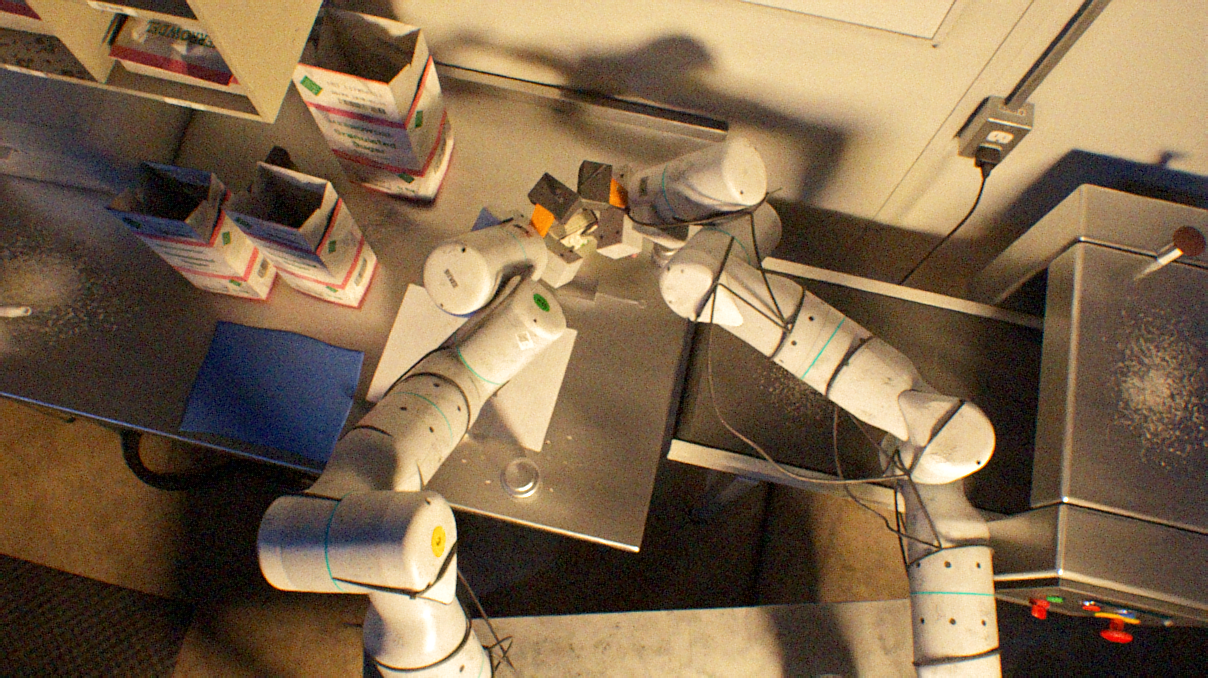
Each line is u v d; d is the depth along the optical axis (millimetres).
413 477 960
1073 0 1110
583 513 1383
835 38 1287
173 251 1308
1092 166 1430
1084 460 1211
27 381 1444
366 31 1314
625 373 1453
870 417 1160
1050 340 1334
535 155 1576
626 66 1474
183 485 2254
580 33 1418
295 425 1423
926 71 1308
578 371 1454
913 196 1651
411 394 1039
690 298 1207
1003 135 1335
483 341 1156
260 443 1413
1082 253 1308
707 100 1513
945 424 1101
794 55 1345
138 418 1426
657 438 1420
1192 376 1249
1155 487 1200
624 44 1419
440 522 867
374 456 943
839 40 1289
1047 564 1192
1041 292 1510
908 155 1527
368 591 854
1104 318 1275
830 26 1234
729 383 1552
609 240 1385
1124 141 1350
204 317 1479
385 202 1546
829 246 1929
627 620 1482
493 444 1416
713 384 1551
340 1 1429
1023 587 1265
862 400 1151
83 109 1333
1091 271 1298
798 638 1475
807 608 1489
